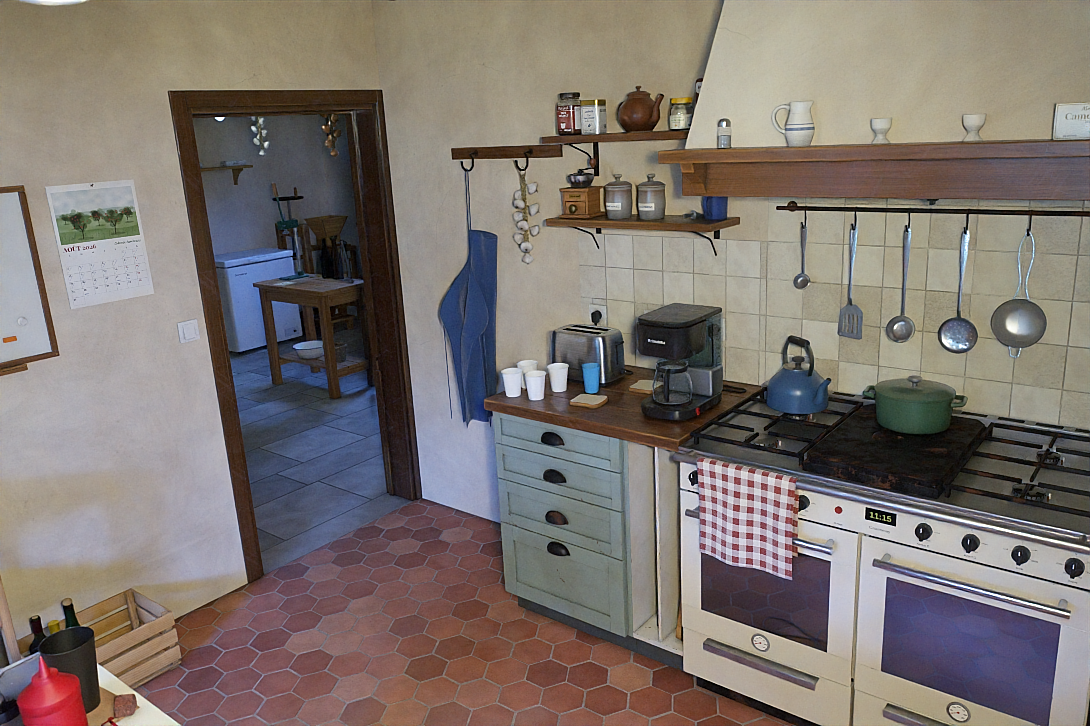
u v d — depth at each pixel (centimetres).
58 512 301.7
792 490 228.2
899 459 229.7
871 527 225.0
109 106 298.0
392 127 390.8
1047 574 200.4
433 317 404.5
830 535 232.6
